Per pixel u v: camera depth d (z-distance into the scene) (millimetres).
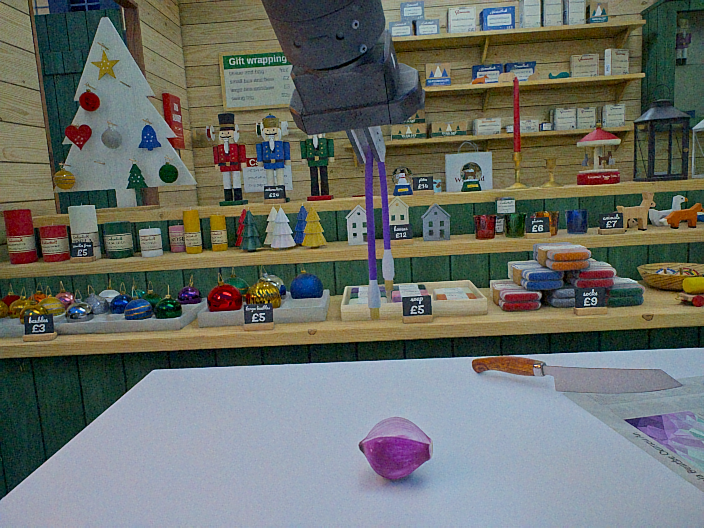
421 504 583
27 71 1809
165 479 664
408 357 1173
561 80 3101
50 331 1188
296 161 3438
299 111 506
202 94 3399
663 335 1146
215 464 693
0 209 1643
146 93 1744
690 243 1416
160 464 702
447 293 1259
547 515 552
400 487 618
